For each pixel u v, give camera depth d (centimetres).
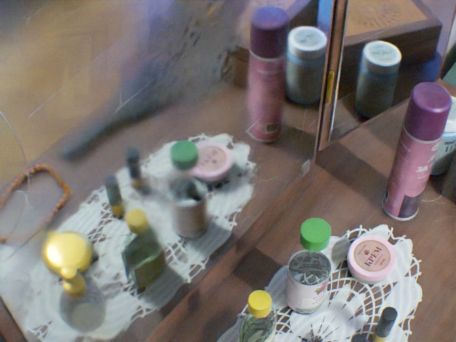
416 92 75.2
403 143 79.9
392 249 83.4
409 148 79.3
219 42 53.9
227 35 54.3
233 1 52.5
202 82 54.8
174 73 50.7
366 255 83.0
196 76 53.6
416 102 74.4
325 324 79.8
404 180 83.4
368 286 83.0
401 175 83.2
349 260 82.6
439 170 93.4
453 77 139.9
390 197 87.6
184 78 52.3
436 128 75.6
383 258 82.7
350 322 79.9
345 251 86.4
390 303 81.4
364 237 84.7
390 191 87.1
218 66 55.7
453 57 161.6
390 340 78.1
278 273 84.5
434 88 75.6
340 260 85.6
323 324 79.8
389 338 78.3
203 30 51.1
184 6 47.4
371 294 82.3
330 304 81.5
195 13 49.0
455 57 163.7
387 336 76.4
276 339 78.6
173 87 51.6
